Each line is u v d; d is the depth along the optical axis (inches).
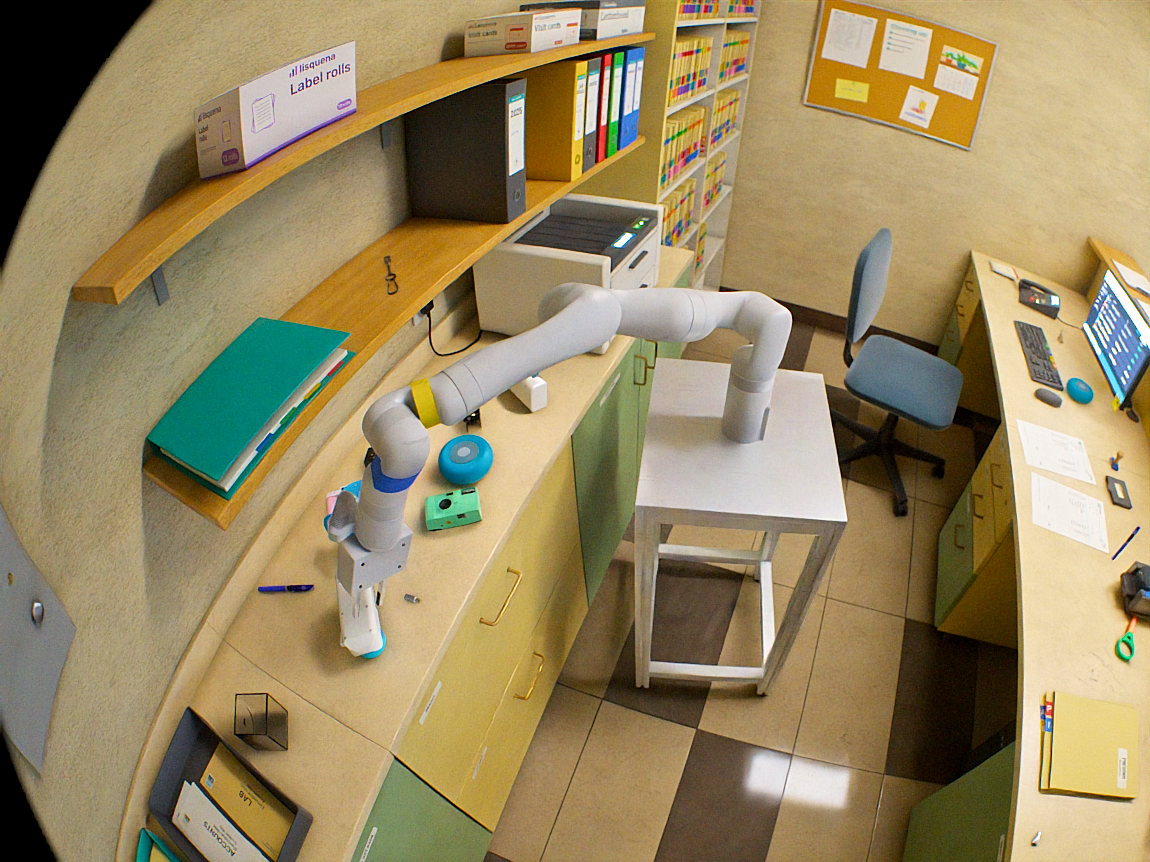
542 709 64.60
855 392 86.86
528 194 47.50
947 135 90.84
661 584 83.50
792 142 101.21
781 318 43.12
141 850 16.89
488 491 45.26
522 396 51.16
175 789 23.12
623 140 57.46
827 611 83.71
